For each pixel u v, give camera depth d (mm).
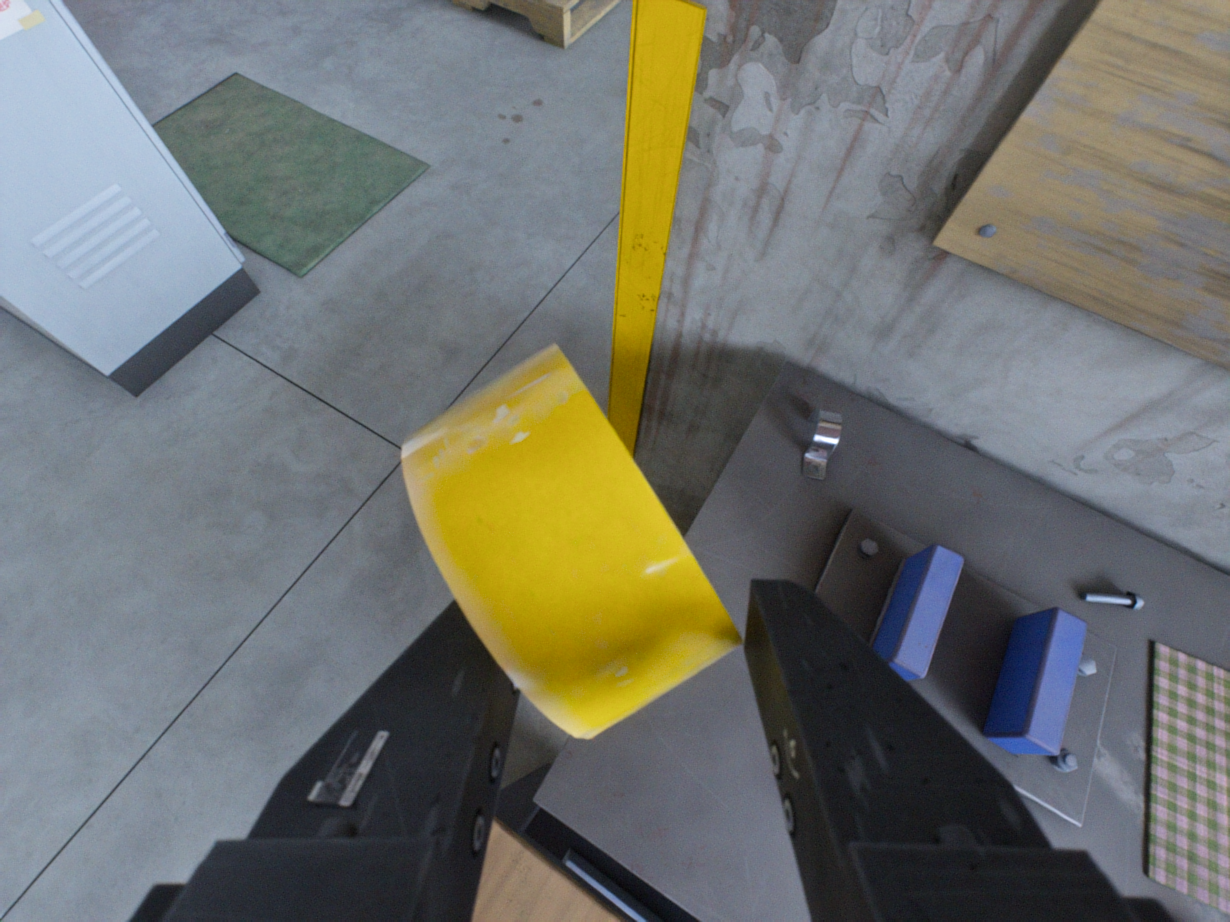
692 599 126
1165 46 263
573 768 397
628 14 2340
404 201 1823
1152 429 430
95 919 1017
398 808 96
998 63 313
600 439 123
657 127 448
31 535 1310
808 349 552
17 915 1015
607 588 122
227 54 2116
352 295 1650
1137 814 399
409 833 92
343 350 1566
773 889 372
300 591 1280
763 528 480
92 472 1382
